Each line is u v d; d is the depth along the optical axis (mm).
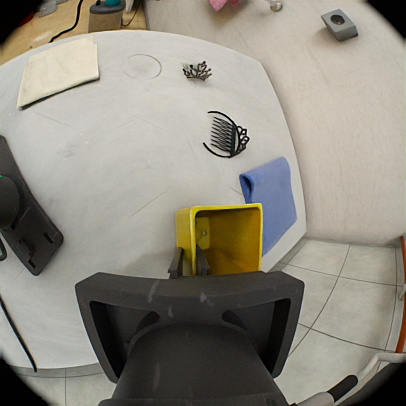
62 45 88
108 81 153
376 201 232
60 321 107
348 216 314
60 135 126
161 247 197
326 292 213
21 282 84
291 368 104
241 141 267
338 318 144
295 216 368
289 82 332
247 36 342
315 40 192
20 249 83
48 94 101
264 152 312
